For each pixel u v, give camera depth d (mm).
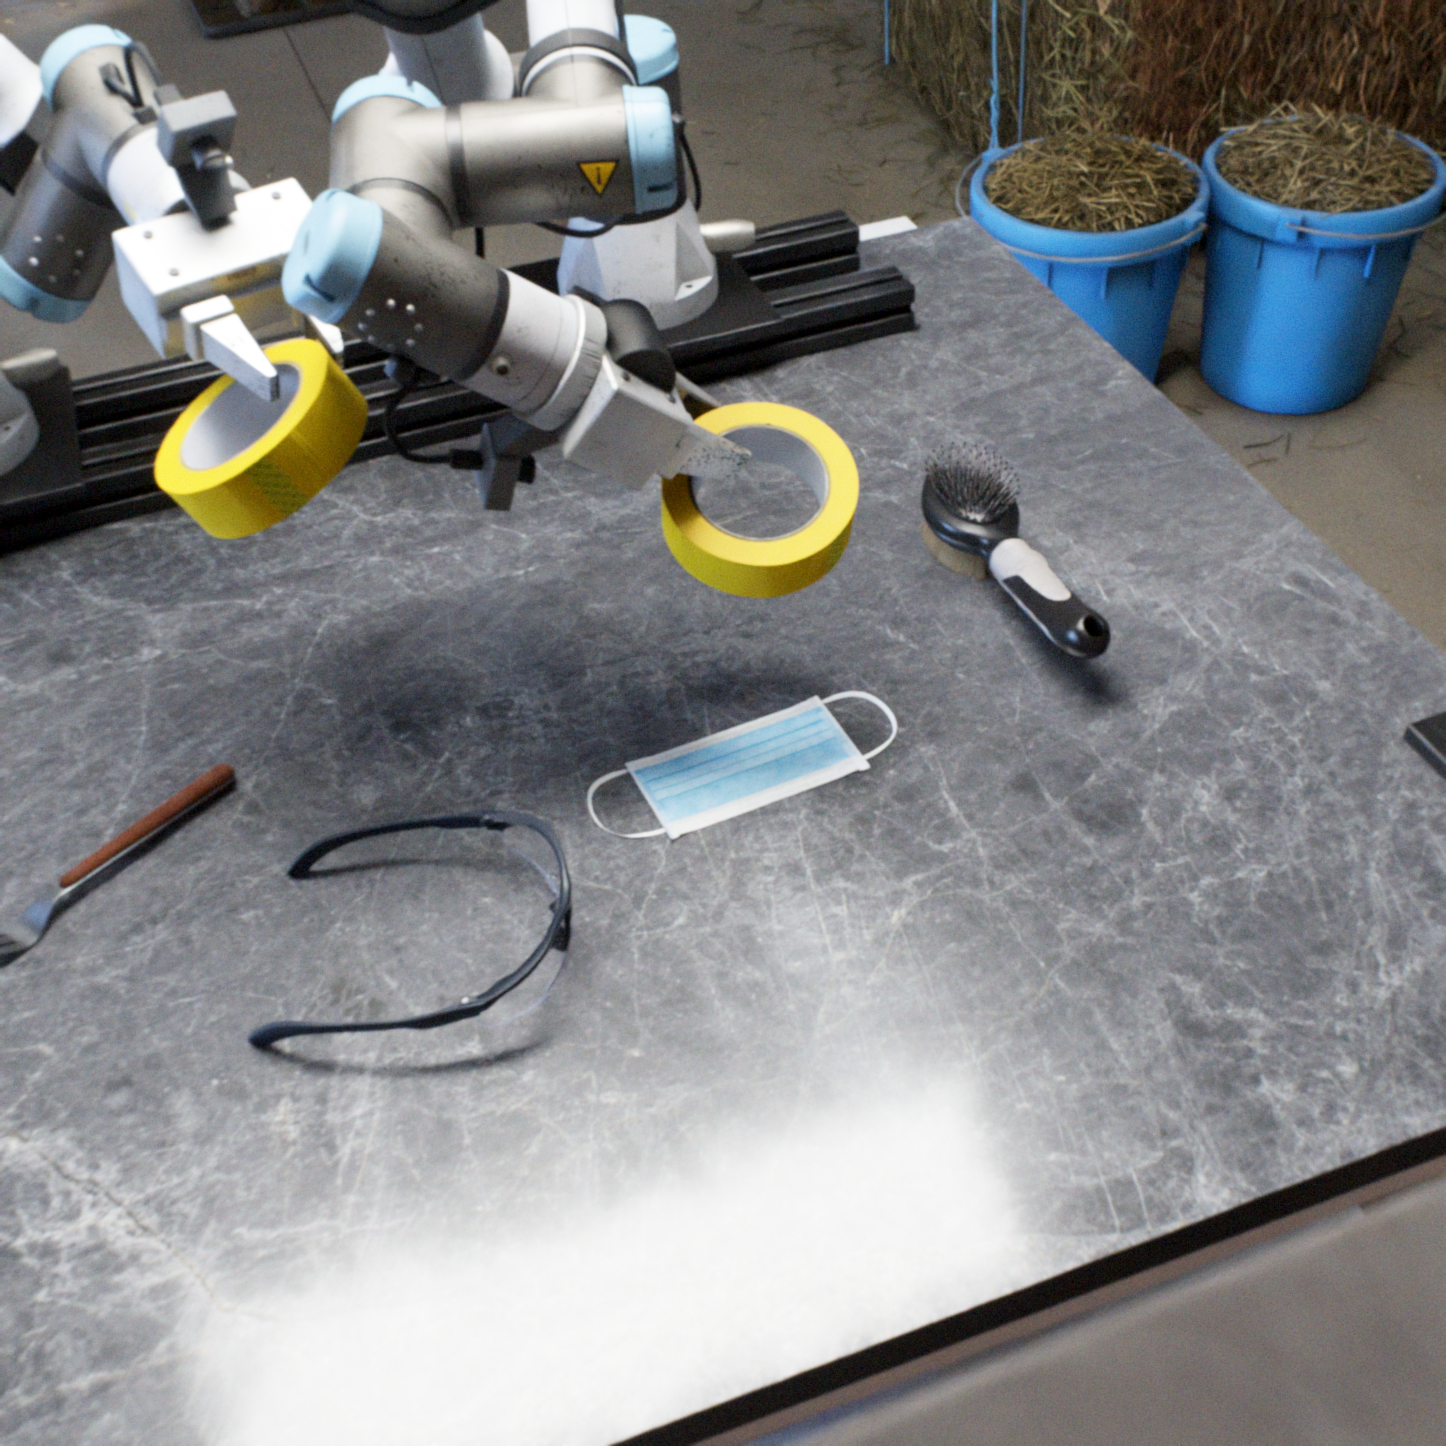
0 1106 832
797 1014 846
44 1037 863
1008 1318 746
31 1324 743
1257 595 1070
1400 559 2235
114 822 977
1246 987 841
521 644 1076
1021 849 920
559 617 1095
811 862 922
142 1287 754
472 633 1088
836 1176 775
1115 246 2239
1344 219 2236
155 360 2829
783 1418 756
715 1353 715
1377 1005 829
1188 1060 811
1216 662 1024
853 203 3111
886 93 3479
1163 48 2596
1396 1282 188
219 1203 784
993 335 1328
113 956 901
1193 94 2661
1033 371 1285
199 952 899
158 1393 716
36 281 965
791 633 1069
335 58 3810
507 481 898
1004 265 1412
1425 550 2246
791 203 3126
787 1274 740
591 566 1134
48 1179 799
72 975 892
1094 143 2388
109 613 1127
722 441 908
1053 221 2255
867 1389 767
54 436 1211
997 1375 184
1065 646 988
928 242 1451
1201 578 1086
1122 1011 835
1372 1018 823
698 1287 738
